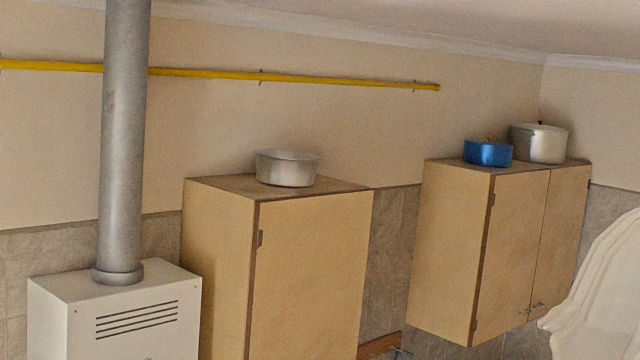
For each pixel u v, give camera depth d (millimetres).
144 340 1624
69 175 1626
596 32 1652
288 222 1737
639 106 2933
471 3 1263
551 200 2826
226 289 1765
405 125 2534
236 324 1746
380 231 2546
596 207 3096
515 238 2655
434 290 2666
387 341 2687
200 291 1719
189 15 1770
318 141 2218
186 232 1871
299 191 1819
